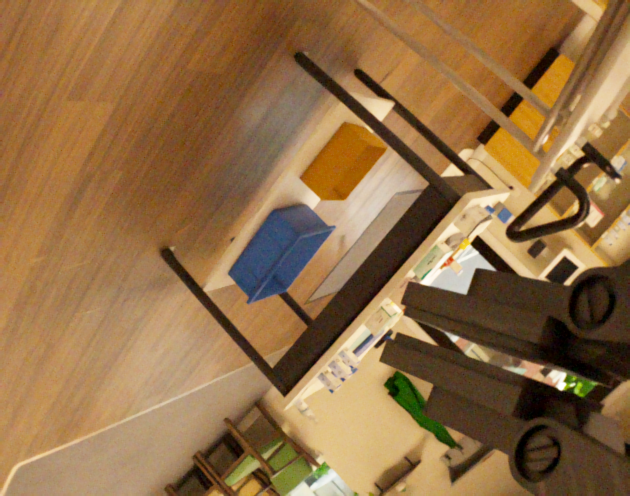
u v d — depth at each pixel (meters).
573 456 0.094
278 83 2.245
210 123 2.130
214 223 2.712
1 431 2.642
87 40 1.457
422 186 4.672
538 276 4.625
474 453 5.288
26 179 1.660
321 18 2.117
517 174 4.582
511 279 0.125
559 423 0.098
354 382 5.773
